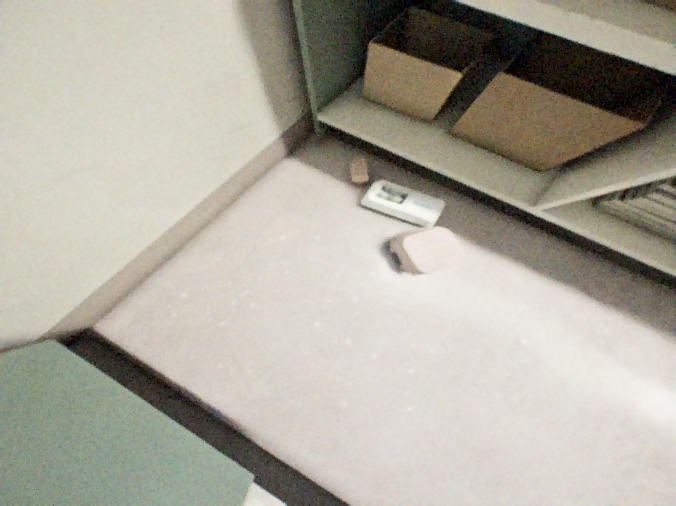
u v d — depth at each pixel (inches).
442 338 18.84
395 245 17.99
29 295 12.65
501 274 20.38
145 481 10.41
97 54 8.18
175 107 11.57
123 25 8.17
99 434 11.23
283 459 16.44
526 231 21.56
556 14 7.56
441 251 16.42
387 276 20.22
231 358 18.24
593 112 12.38
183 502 10.37
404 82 16.59
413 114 19.12
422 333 18.93
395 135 18.89
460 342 18.77
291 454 16.53
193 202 17.64
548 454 16.70
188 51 10.28
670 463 16.64
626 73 14.07
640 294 20.03
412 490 16.03
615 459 16.67
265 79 14.66
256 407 17.32
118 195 12.54
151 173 13.14
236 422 17.03
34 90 7.65
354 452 16.60
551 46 14.58
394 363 18.27
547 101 12.97
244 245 20.86
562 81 16.02
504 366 18.30
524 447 16.81
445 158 18.32
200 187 17.06
